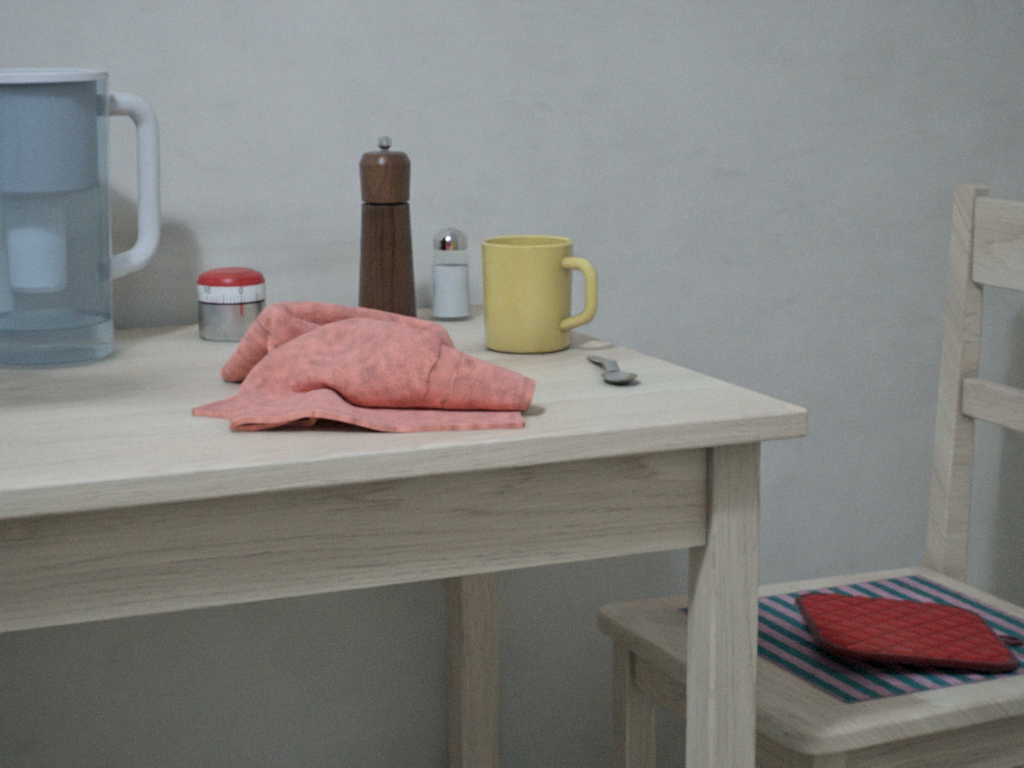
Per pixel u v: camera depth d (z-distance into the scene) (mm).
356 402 1541
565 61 2107
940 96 2297
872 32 2248
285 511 1439
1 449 1432
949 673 1872
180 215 1972
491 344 1810
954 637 1924
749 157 2212
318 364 1550
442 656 2163
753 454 1574
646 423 1508
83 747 2021
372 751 2148
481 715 2094
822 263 2270
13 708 1986
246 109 1981
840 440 2319
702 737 1613
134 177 1948
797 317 2269
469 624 2071
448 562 1496
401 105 2044
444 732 2179
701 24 2162
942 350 2192
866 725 1747
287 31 1985
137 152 1834
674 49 2154
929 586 2147
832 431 2312
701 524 1577
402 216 1891
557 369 1725
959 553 2208
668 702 2006
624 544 1553
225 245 1995
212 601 1428
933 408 2363
